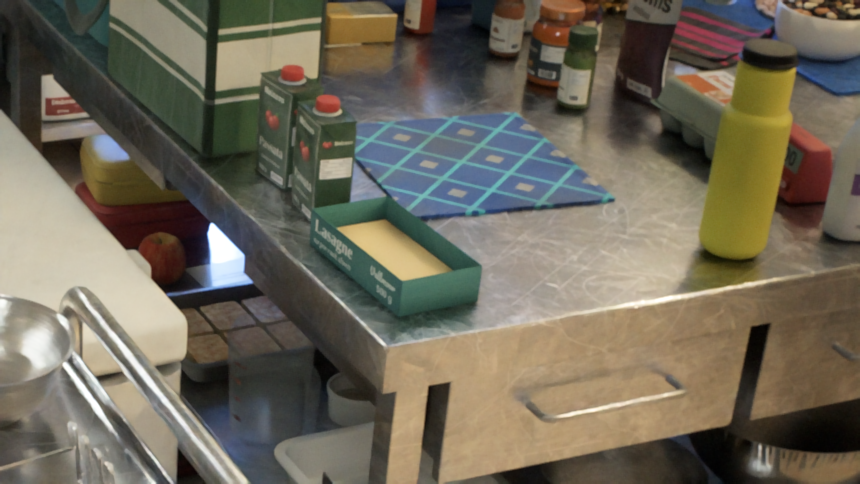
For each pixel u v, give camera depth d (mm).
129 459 1717
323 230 2085
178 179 2361
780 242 2177
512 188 2268
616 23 2819
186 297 2895
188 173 2328
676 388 2112
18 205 2298
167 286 2999
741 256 2116
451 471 2067
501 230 2173
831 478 2414
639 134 2444
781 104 2036
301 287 2084
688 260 2125
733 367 2163
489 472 2091
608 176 2322
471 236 2156
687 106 2393
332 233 2068
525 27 2753
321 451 2500
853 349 2228
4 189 2336
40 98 3052
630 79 2550
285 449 2466
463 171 2306
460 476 2076
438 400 2062
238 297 2930
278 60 2291
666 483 2464
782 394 2217
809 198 2269
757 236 2106
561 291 2045
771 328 2157
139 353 1738
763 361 2178
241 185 2252
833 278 2129
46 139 4285
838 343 2209
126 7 2456
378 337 1938
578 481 2488
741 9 2887
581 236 2168
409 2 2719
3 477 1682
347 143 2120
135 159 2763
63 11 2762
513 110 2498
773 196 2090
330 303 2024
